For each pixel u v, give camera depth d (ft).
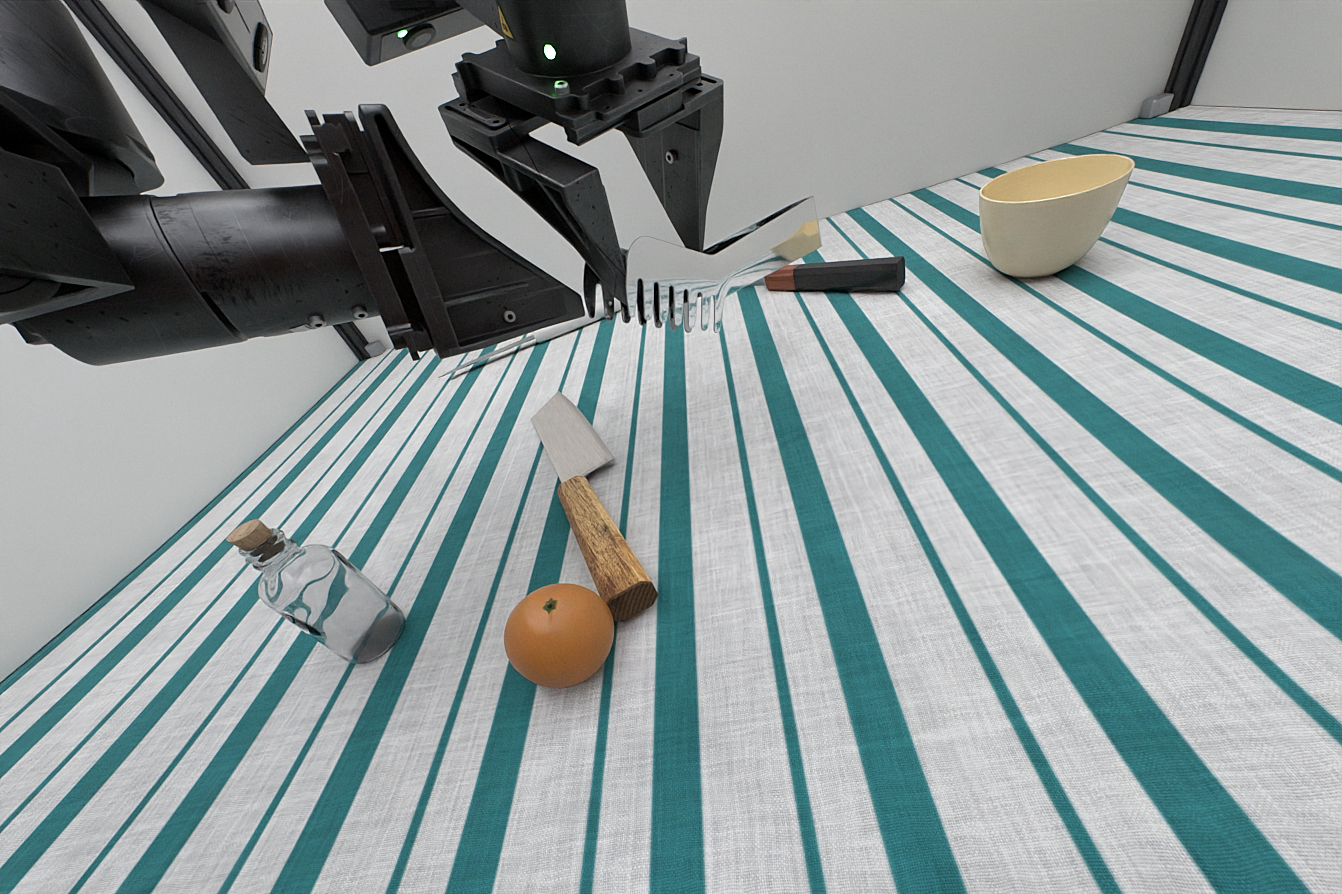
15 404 1.398
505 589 1.042
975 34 1.894
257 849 0.771
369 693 0.933
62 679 1.220
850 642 0.757
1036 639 0.688
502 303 0.874
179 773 0.918
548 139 2.047
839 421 1.157
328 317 0.770
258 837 0.784
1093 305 1.224
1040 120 2.068
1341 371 0.890
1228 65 1.870
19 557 1.340
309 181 2.123
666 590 0.927
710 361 1.540
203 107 1.974
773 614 0.829
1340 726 0.553
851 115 2.029
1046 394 1.039
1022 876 0.522
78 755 1.021
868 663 0.726
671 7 1.813
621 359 1.724
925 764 0.615
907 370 1.233
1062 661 0.659
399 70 1.905
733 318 1.728
